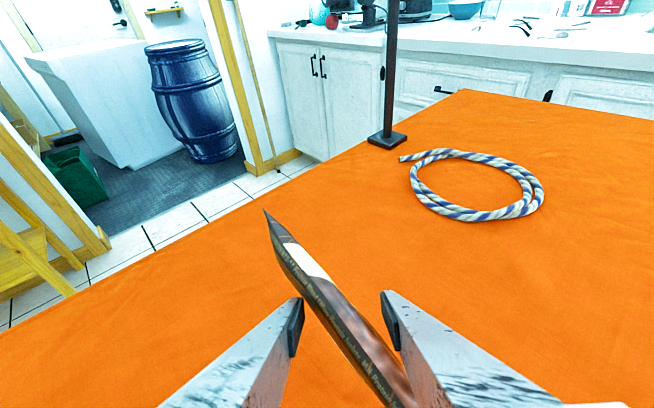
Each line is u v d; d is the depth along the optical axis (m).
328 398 0.234
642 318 0.263
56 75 1.794
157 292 0.335
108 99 2.052
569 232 0.352
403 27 1.272
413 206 0.417
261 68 1.778
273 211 0.437
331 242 0.374
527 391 0.052
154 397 0.247
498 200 0.411
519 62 0.875
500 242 0.349
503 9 1.303
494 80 0.933
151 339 0.289
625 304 0.274
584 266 0.312
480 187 0.438
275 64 1.830
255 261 0.360
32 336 0.304
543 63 0.833
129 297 0.333
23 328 0.313
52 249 1.437
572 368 0.236
